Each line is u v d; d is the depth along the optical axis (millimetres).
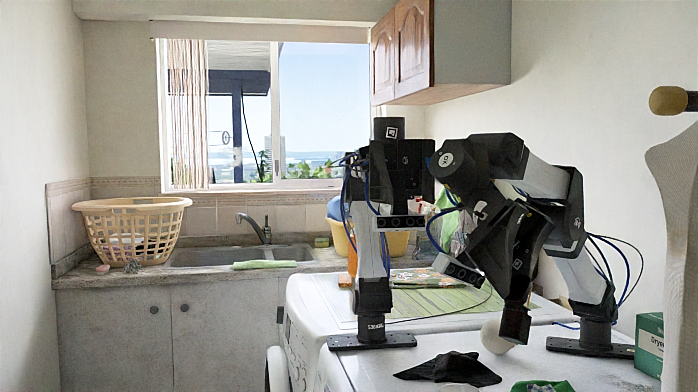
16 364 1785
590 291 1100
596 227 1579
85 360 2202
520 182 911
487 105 2252
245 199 2861
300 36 2796
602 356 1154
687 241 583
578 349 1171
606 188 1530
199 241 2821
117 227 2280
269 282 2320
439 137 2804
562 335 1293
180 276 2218
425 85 2031
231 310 2299
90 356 2205
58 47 2293
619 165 1475
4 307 1708
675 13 1270
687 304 585
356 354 1187
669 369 606
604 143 1534
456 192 799
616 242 1495
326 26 2817
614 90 1486
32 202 1963
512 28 2029
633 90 1414
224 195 2822
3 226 1718
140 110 2734
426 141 898
